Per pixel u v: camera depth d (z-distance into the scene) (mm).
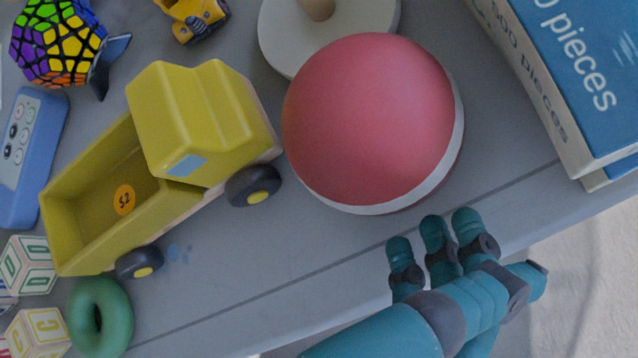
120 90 347
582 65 128
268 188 254
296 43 263
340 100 162
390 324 108
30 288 328
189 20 285
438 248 196
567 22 132
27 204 357
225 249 281
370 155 162
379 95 158
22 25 275
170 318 292
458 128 174
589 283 791
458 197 226
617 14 125
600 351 761
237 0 308
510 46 167
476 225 179
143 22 348
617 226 783
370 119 159
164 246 303
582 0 130
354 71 163
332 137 165
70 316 303
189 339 283
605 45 126
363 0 249
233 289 274
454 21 239
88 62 309
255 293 267
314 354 103
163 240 304
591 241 801
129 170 278
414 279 201
